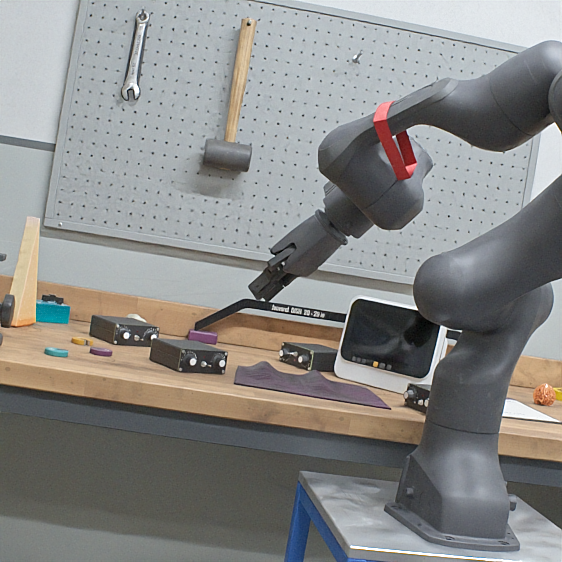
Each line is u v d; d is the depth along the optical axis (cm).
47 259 220.9
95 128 218.6
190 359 176.1
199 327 220.1
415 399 178.1
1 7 216.1
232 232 223.4
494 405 147.8
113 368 169.2
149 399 162.9
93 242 221.8
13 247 219.9
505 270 141.3
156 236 221.3
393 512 148.8
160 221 221.5
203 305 225.4
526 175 230.1
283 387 177.1
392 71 225.0
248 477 229.0
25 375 160.4
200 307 223.2
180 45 219.5
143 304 221.7
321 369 205.4
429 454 148.4
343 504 151.6
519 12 229.0
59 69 218.5
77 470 224.6
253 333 224.8
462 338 155.3
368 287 229.2
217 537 229.2
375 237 227.1
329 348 211.8
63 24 217.9
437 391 149.8
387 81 225.1
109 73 218.2
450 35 225.6
